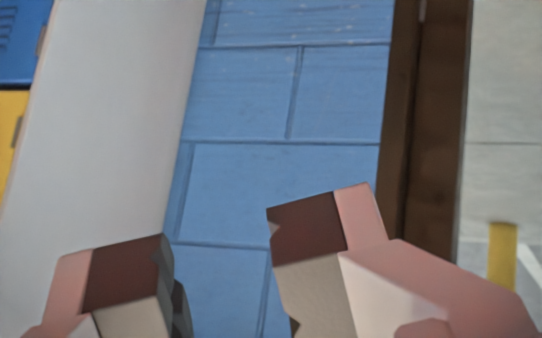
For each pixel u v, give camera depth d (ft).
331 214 0.400
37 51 4.972
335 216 0.397
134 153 5.707
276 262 0.377
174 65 6.181
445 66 5.848
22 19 5.135
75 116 5.177
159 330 0.380
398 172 5.534
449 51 5.881
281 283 0.377
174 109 6.162
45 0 5.130
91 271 0.401
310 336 0.386
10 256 4.652
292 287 0.378
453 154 5.587
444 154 5.608
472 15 6.052
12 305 4.654
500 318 0.310
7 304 4.620
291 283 0.377
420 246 5.428
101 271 0.399
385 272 0.351
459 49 5.861
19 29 5.112
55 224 4.985
